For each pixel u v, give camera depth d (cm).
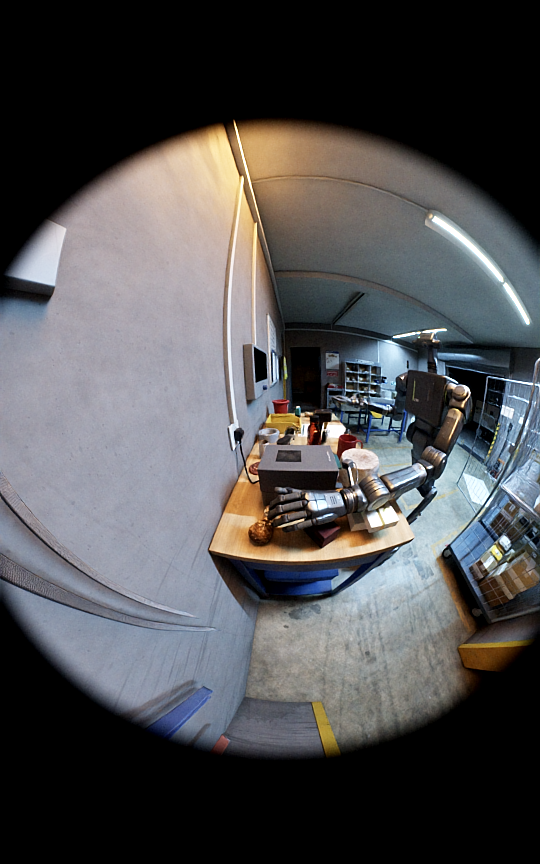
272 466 38.8
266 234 48.6
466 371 334.8
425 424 56.7
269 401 139.9
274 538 34.6
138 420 15.4
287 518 27.9
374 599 53.0
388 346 387.7
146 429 17.2
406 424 257.8
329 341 412.0
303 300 231.1
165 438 21.8
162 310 13.9
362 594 60.6
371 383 419.9
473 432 310.7
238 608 35.3
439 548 65.2
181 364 24.0
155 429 19.2
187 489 27.3
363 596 58.7
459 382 364.1
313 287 171.3
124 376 11.5
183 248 8.4
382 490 29.4
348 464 38.4
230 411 50.2
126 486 12.5
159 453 20.1
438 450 33.7
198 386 31.4
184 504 25.5
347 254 69.2
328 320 352.2
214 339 35.0
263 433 90.1
